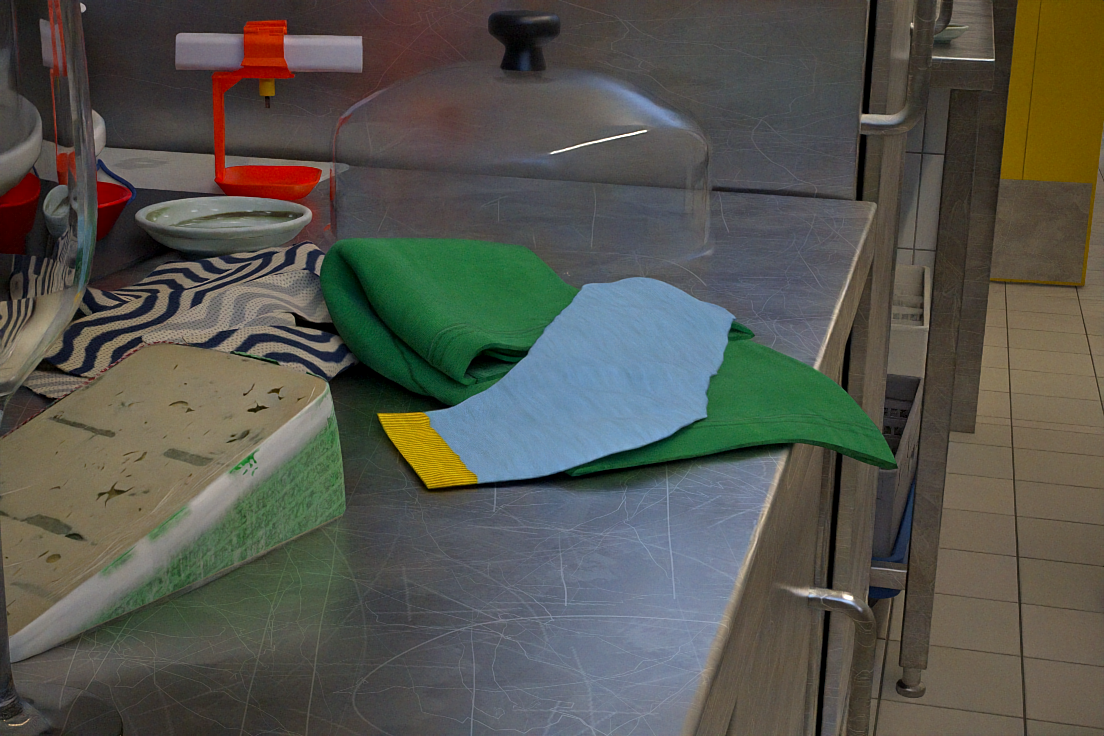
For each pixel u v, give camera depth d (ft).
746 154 3.832
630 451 2.007
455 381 2.229
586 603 1.627
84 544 1.586
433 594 1.638
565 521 1.832
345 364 2.309
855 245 3.268
